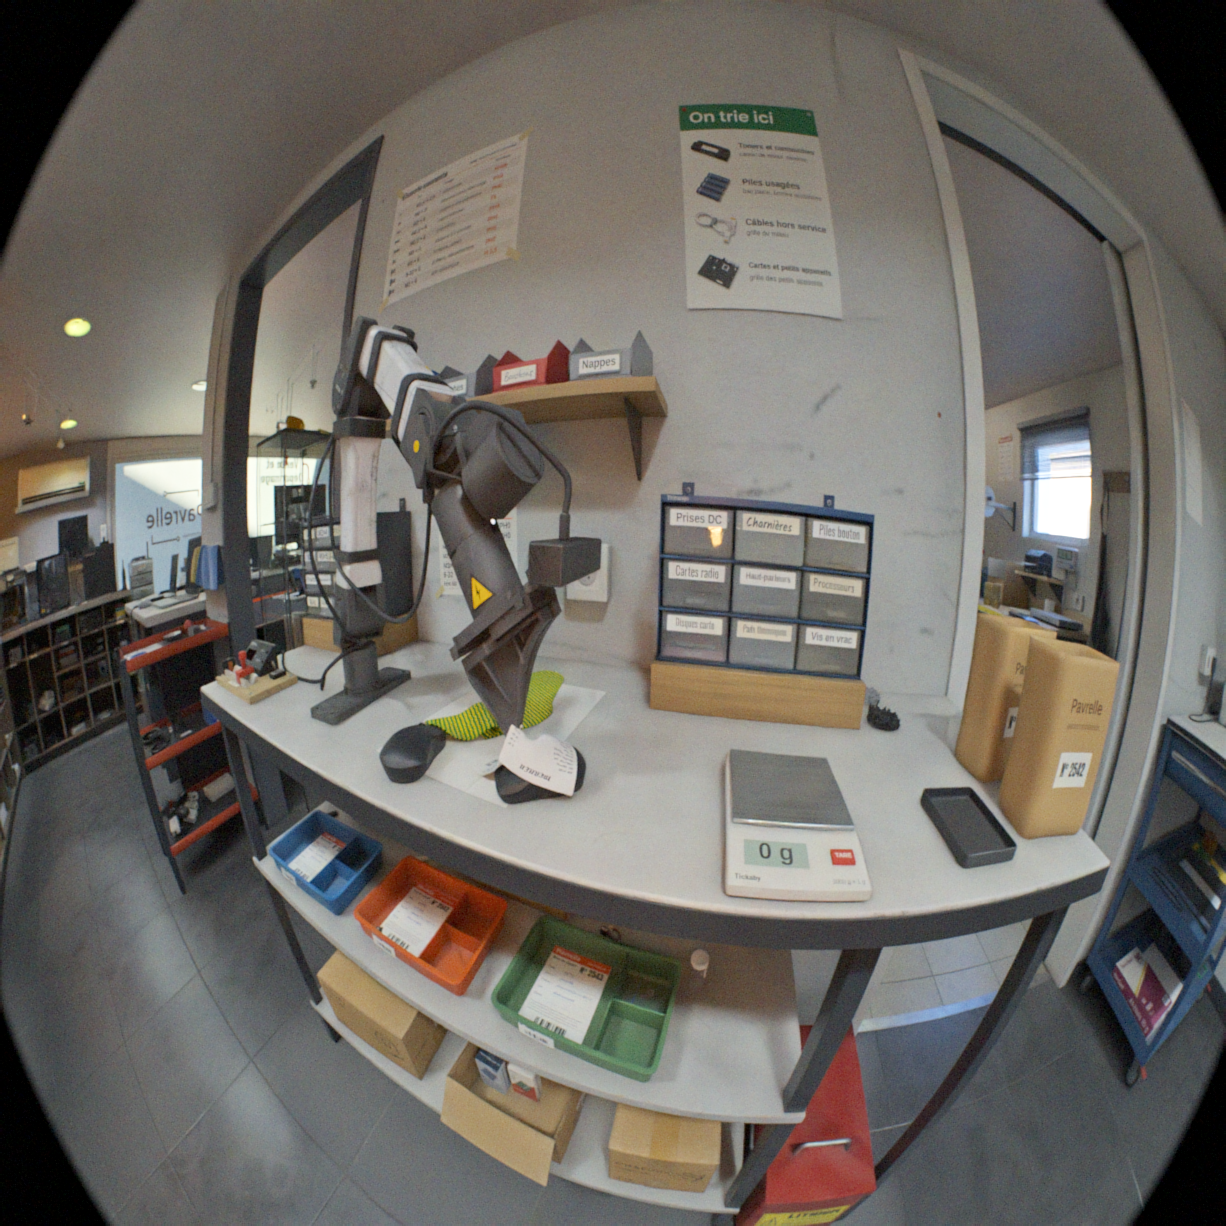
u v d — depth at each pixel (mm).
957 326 485
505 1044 431
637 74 534
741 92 496
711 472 668
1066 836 219
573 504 739
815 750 469
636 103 553
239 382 1065
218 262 821
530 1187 533
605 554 698
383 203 724
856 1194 315
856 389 574
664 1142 465
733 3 425
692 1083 392
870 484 597
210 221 599
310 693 553
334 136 646
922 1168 393
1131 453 421
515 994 503
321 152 677
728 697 555
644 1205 512
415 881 676
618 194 609
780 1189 371
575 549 321
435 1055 680
